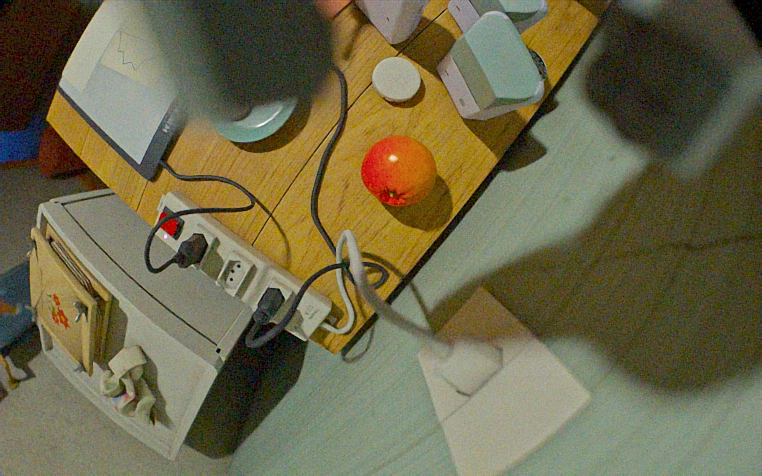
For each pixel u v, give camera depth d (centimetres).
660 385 5.4
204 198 25.6
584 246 12.9
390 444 17.0
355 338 36.0
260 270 26.3
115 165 22.6
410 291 30.7
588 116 17.5
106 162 22.2
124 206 34.7
